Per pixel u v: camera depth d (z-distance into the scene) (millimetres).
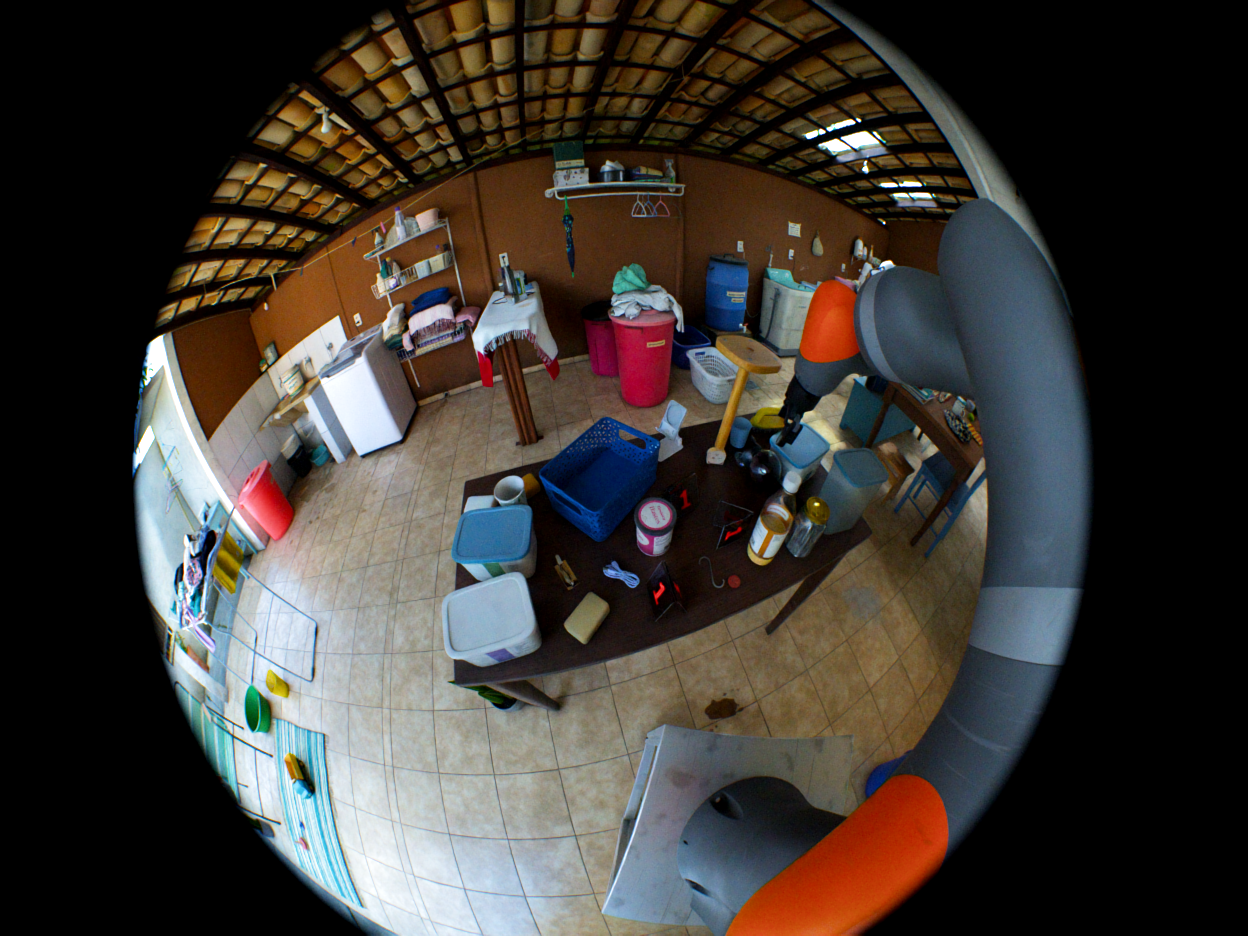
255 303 1191
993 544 66
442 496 1949
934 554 1250
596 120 1484
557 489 686
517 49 504
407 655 1188
